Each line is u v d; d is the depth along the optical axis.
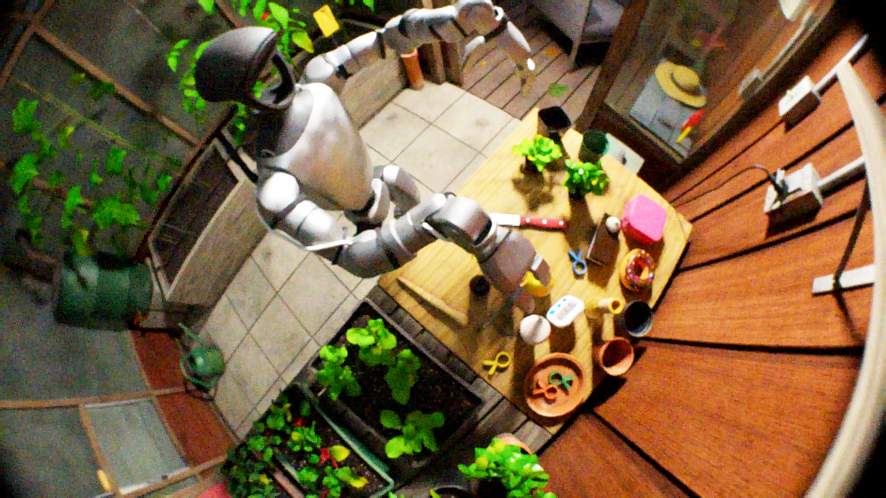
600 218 0.588
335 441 0.552
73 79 0.421
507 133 1.573
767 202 0.264
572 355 0.549
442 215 0.350
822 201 0.144
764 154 0.342
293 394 0.598
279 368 1.483
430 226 0.379
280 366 1.485
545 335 0.472
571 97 1.569
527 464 0.359
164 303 1.455
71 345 3.377
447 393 0.538
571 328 0.564
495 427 0.541
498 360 0.577
